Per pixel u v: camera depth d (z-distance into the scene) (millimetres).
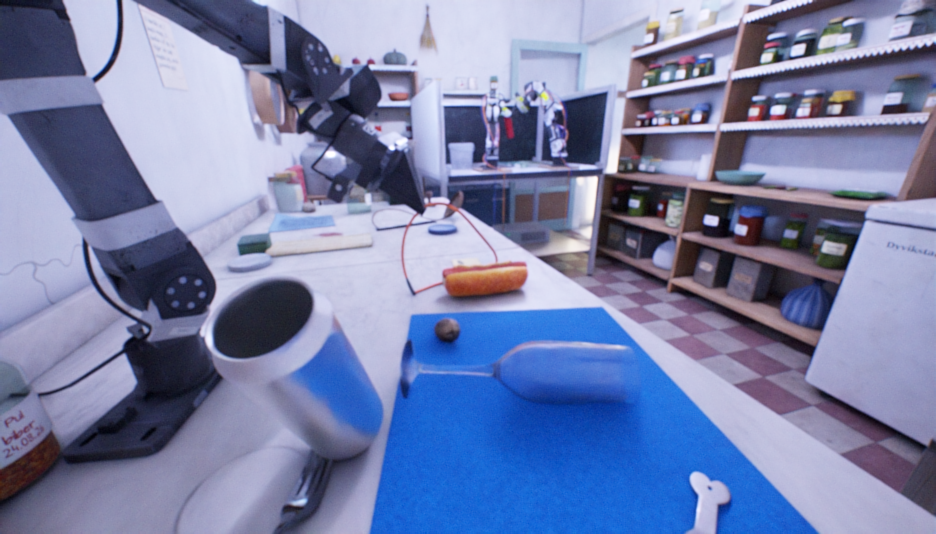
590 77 3859
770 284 2254
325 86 438
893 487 1133
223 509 250
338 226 1102
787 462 276
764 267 2064
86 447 293
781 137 2103
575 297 571
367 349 441
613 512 239
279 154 1799
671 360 405
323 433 238
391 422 321
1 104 251
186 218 809
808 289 1844
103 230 288
